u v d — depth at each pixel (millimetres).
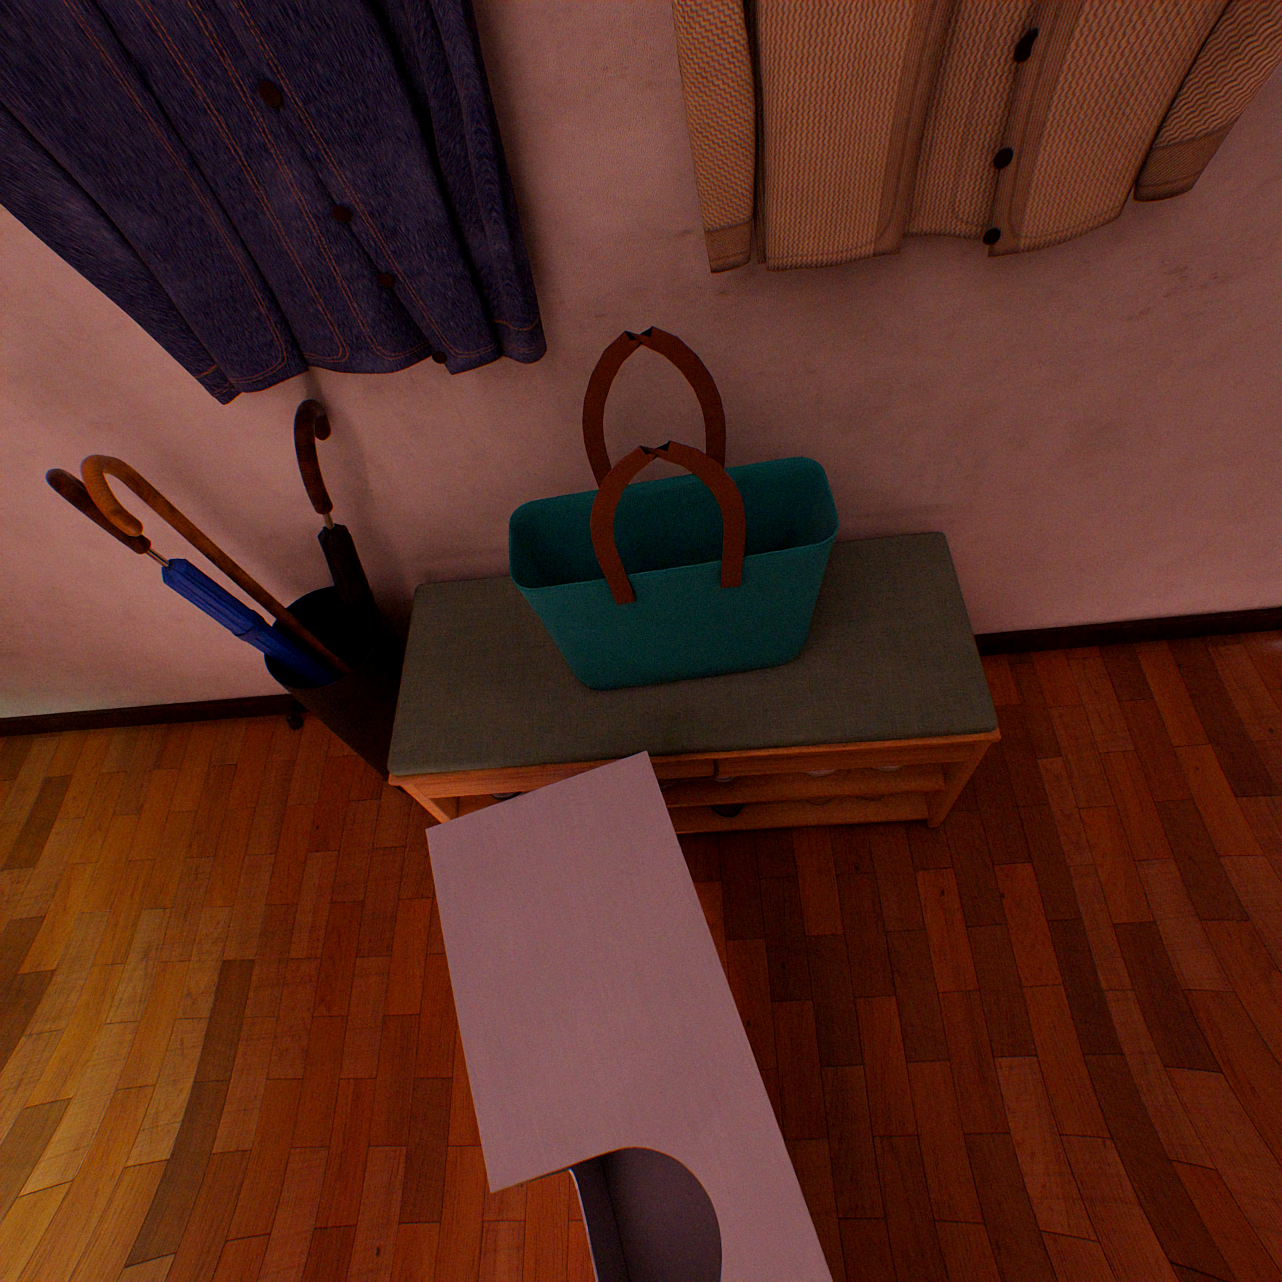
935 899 1393
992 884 1392
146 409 1038
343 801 1653
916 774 1326
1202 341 980
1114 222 845
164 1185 1329
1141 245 869
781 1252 692
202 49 649
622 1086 779
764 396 1045
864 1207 1175
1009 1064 1244
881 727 1085
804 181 737
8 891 1651
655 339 815
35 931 1595
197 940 1537
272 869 1596
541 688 1192
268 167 717
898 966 1344
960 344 979
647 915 863
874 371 1014
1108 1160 1172
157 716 1785
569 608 959
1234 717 1483
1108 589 1449
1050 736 1516
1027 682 1580
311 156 703
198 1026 1450
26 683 1672
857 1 620
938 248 867
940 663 1123
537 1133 767
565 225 840
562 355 983
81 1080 1434
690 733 1119
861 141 704
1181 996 1262
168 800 1712
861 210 760
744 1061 776
